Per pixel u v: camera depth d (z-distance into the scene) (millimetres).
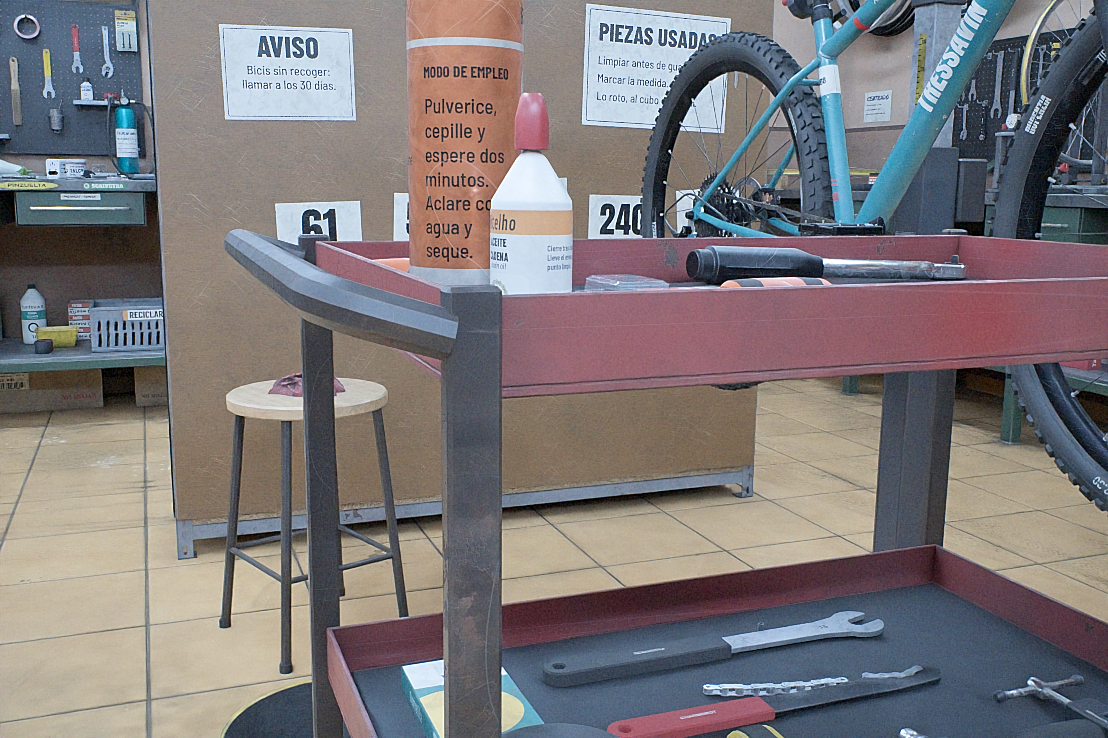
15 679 1946
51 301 4399
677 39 2800
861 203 4493
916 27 2008
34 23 4195
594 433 2906
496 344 438
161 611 2259
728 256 891
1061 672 903
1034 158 1423
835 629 967
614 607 977
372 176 2575
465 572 450
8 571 2479
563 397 2855
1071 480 1379
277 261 507
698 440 3028
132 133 4231
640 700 847
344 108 2524
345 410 1972
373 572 2496
